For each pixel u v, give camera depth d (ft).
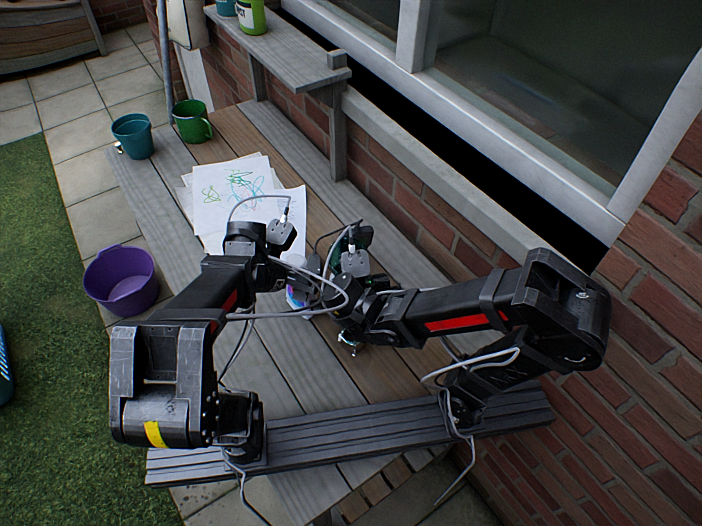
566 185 2.453
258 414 2.109
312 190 3.960
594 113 6.295
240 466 2.313
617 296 2.172
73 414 5.280
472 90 3.414
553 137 3.051
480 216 2.607
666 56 5.542
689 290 1.816
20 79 10.414
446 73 3.570
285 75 3.099
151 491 4.783
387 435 2.482
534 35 7.116
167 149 4.234
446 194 2.789
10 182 7.964
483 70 6.958
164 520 4.600
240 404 1.926
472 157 2.878
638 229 1.915
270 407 2.672
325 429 2.470
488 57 7.253
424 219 3.345
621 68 6.146
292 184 3.973
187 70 8.958
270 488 4.877
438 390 2.774
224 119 4.579
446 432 2.481
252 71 4.524
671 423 2.189
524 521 4.230
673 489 2.365
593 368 1.498
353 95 3.314
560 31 6.689
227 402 1.718
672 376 2.072
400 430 2.480
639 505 2.667
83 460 4.938
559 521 3.637
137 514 4.616
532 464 3.619
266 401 2.694
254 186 3.912
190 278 3.267
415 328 1.947
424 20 2.883
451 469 5.068
